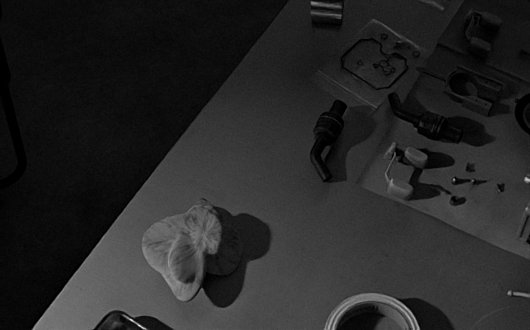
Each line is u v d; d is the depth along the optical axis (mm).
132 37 2519
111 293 1128
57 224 2230
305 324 1104
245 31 2522
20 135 2168
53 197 2268
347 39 1321
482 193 1189
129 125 2372
